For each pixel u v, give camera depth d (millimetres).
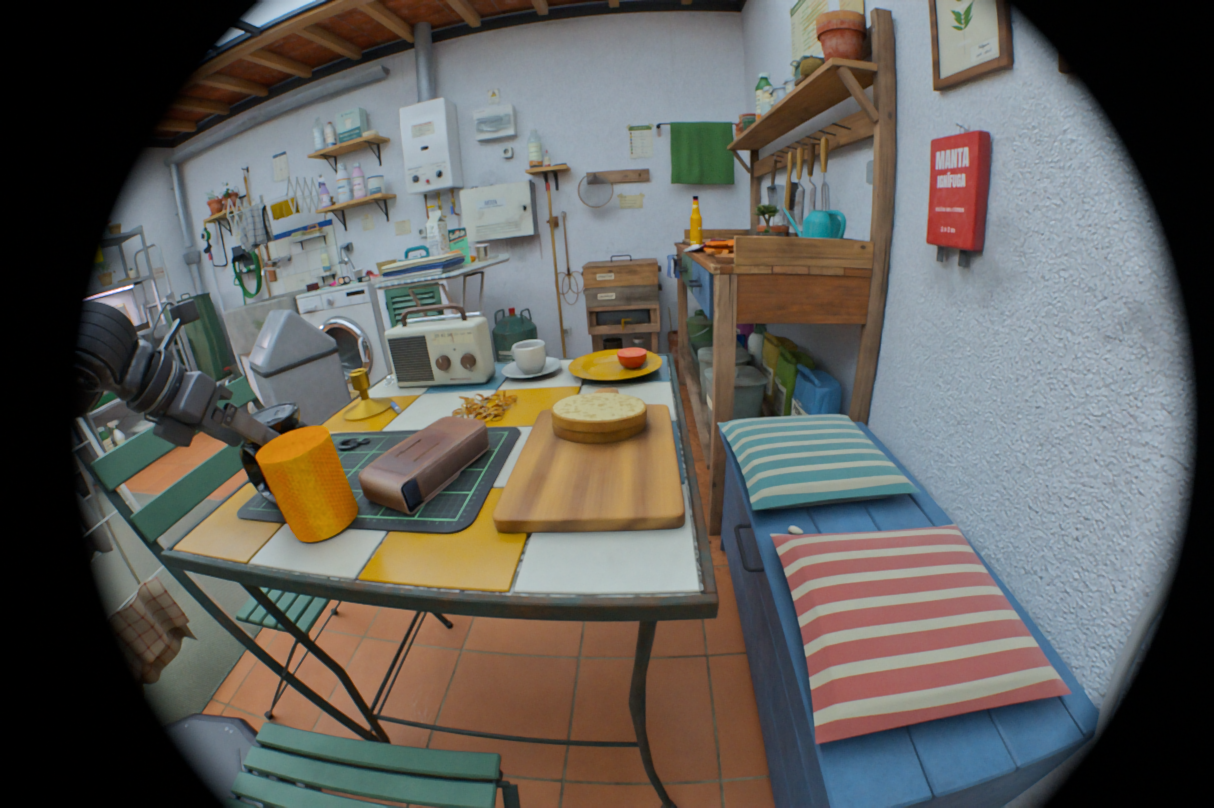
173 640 780
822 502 818
